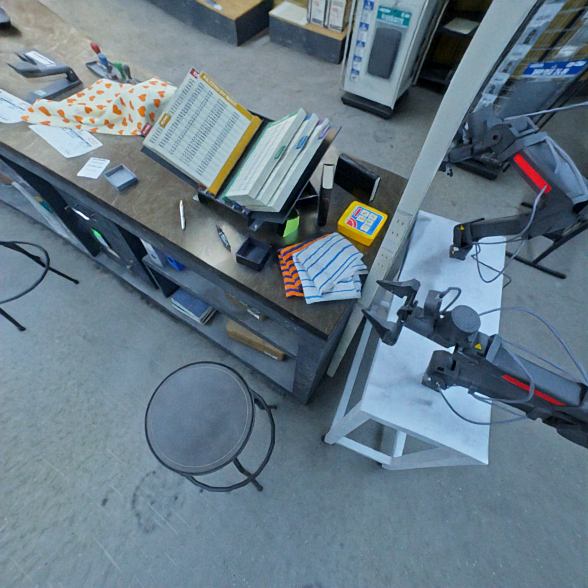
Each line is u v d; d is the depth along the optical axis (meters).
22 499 1.526
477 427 0.851
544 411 0.708
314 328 0.896
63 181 1.215
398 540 1.453
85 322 1.953
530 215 0.810
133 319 1.974
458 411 0.871
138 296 2.057
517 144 0.805
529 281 2.201
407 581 1.403
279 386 1.744
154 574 1.392
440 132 0.547
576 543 1.527
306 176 0.891
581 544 1.529
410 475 1.580
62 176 1.177
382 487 1.551
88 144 1.274
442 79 3.348
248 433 0.986
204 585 1.374
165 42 3.830
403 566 1.419
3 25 1.572
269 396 1.761
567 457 1.666
